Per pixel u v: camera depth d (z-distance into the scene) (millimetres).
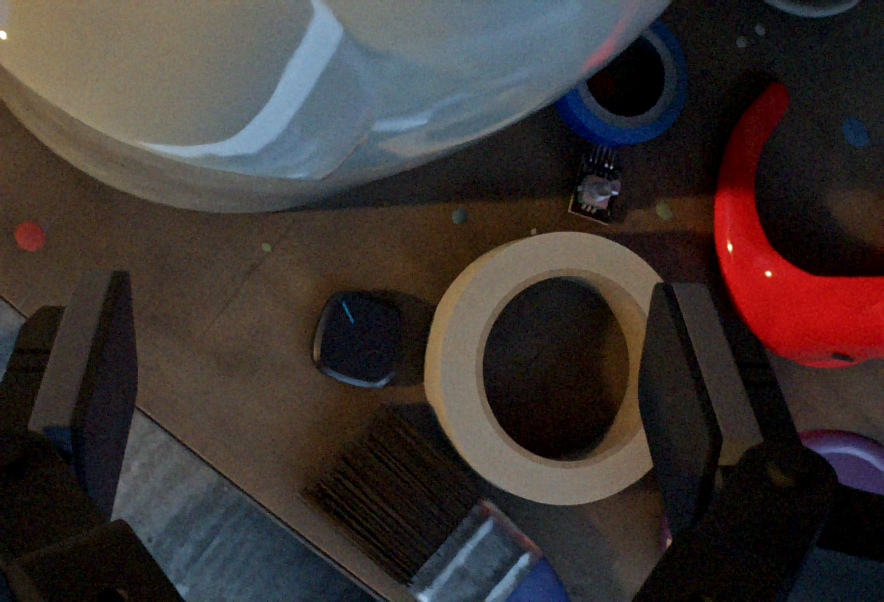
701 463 160
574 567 577
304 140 290
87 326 169
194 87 273
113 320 172
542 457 547
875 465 529
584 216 577
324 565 1459
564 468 549
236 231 540
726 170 586
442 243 563
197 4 269
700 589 127
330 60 284
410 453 543
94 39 267
